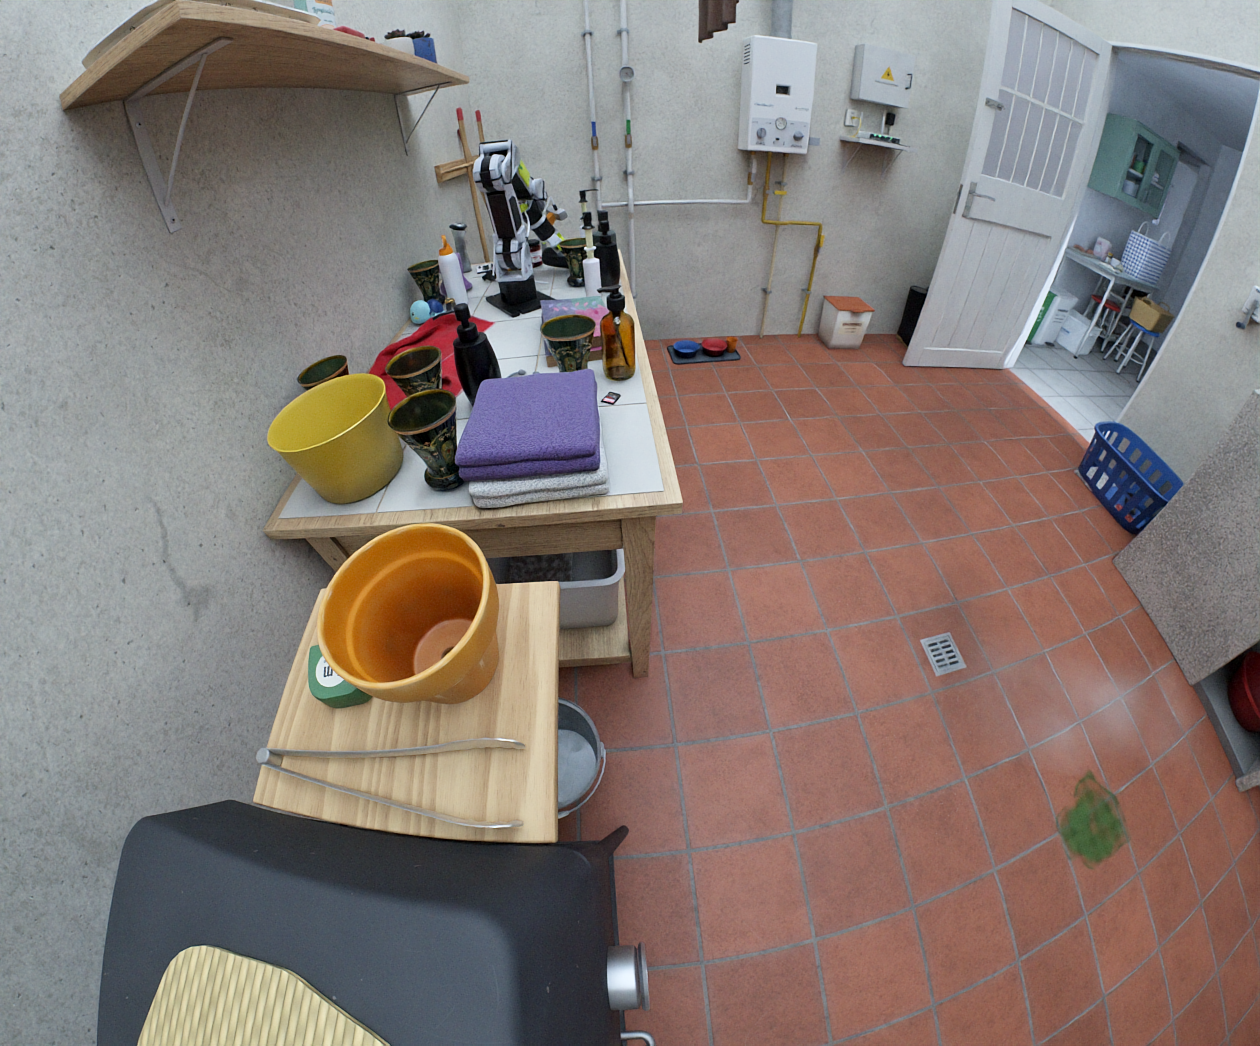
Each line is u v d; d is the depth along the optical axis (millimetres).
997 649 992
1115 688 798
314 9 397
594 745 853
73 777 161
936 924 534
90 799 169
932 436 1721
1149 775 576
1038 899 490
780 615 1168
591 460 483
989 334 2006
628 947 242
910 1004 416
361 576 318
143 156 258
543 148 1707
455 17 1218
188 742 313
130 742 239
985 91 1137
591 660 955
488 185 784
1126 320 3185
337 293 720
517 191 957
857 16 1257
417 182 1067
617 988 205
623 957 229
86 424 248
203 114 329
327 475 483
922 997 420
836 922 594
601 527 600
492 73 1444
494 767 302
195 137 329
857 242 2077
